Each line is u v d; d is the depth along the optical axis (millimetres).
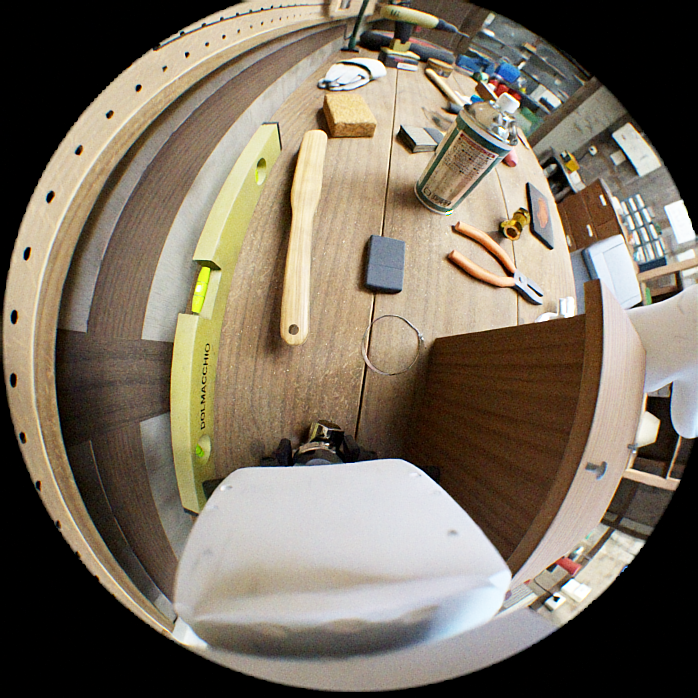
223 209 162
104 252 74
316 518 54
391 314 228
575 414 60
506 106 81
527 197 283
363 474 91
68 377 50
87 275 63
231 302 208
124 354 113
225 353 204
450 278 243
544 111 1379
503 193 275
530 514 61
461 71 359
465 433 141
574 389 67
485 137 115
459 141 136
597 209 720
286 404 209
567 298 242
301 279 181
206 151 143
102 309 84
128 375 118
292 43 116
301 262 183
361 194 235
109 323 93
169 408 181
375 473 91
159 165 93
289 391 211
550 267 277
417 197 242
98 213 55
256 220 217
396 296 232
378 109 256
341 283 225
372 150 244
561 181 1250
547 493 59
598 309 57
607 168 581
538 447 77
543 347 93
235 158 205
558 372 79
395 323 230
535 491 66
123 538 51
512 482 83
